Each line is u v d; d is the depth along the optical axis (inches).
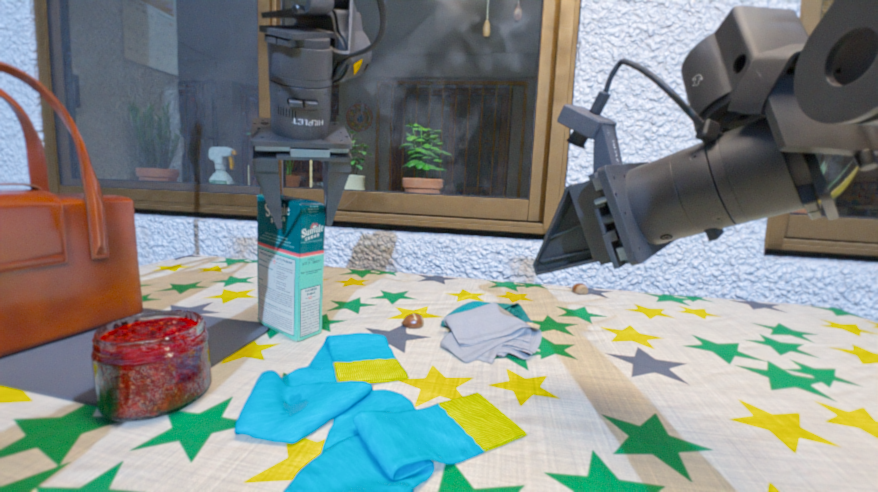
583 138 12.18
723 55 9.58
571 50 32.48
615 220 10.15
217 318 20.31
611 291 30.06
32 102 42.18
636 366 17.26
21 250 14.79
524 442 11.79
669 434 12.39
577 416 13.27
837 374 16.95
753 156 8.44
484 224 36.15
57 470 9.53
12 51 41.68
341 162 16.46
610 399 14.43
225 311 21.85
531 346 18.12
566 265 12.64
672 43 30.81
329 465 10.20
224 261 34.30
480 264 36.20
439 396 14.20
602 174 10.17
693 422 13.09
